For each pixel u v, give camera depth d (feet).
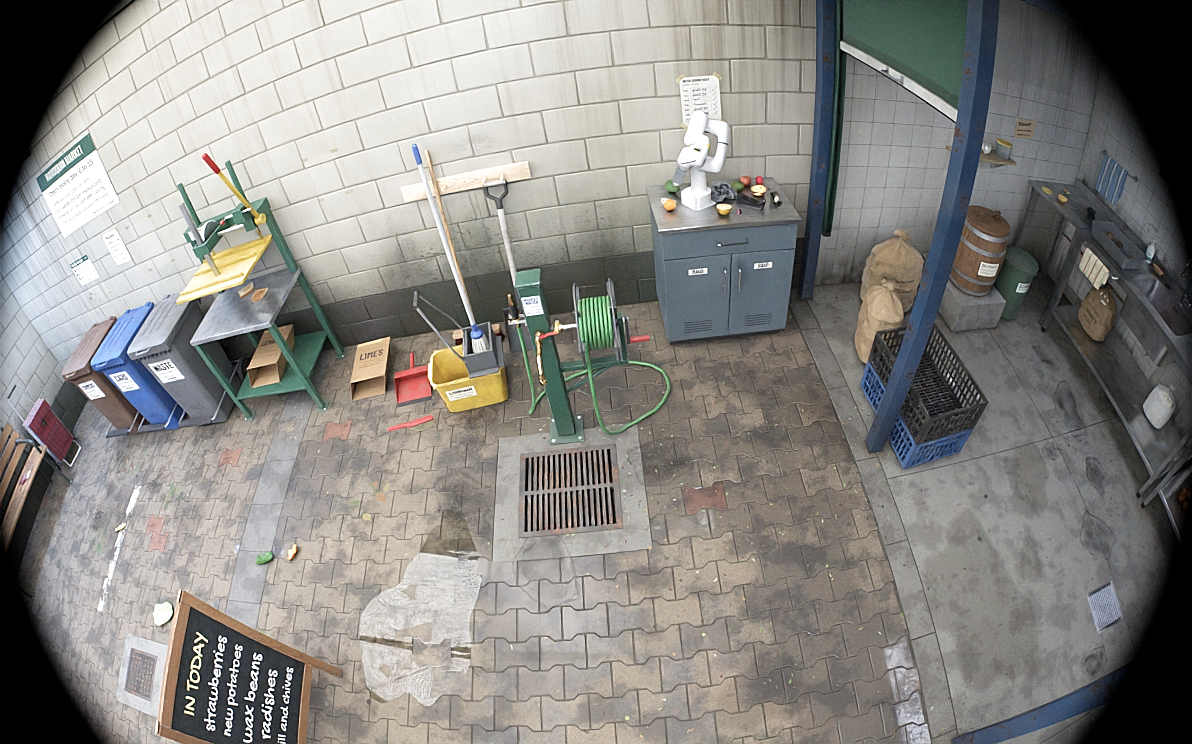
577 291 7.823
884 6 5.365
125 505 9.615
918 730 5.268
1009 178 9.159
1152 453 6.182
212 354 10.614
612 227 10.387
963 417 7.295
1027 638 5.612
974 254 8.962
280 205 9.297
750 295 9.742
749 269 9.307
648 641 7.003
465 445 9.783
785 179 9.629
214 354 10.696
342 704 6.589
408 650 7.208
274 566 8.350
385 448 9.958
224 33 6.397
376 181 9.236
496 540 8.399
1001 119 8.102
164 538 8.895
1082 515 6.623
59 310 10.060
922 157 9.056
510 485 9.085
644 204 10.032
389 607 7.725
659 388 10.122
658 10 7.225
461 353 10.394
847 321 10.691
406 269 10.788
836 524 7.756
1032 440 7.934
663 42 7.662
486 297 11.476
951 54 4.406
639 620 7.240
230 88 7.244
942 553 7.008
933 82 5.005
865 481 8.161
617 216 10.207
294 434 10.514
